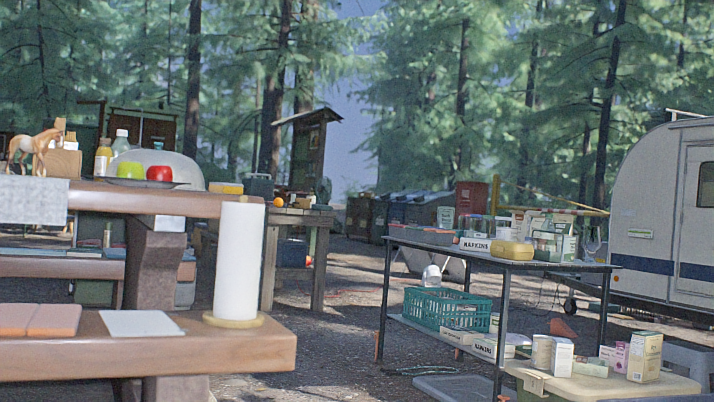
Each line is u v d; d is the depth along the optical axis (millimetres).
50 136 1929
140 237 1910
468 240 2942
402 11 31538
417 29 32106
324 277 5046
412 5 34886
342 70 19114
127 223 2400
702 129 4032
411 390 3160
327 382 3170
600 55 21314
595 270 2784
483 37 26581
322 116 9928
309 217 4934
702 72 29683
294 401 2835
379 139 35048
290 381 3144
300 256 5087
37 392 2411
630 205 4510
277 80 17360
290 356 1480
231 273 1519
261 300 4846
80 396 2407
